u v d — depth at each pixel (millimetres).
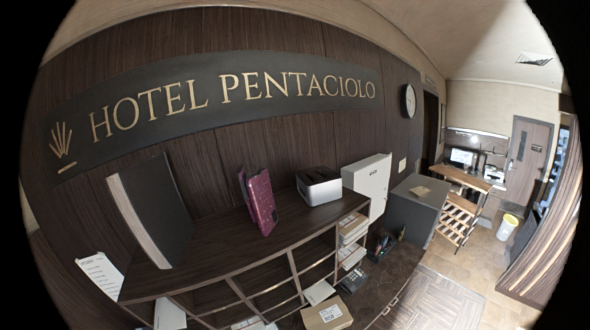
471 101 1800
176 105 318
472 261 1101
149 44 217
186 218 347
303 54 474
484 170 1736
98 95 165
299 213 422
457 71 1526
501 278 556
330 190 441
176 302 184
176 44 264
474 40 567
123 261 272
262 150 500
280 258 402
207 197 433
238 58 371
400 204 1063
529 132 816
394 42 816
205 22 282
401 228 1056
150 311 175
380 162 762
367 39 626
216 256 283
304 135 572
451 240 1449
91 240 191
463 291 835
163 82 278
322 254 401
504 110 1207
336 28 519
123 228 277
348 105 648
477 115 1777
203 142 393
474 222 1176
